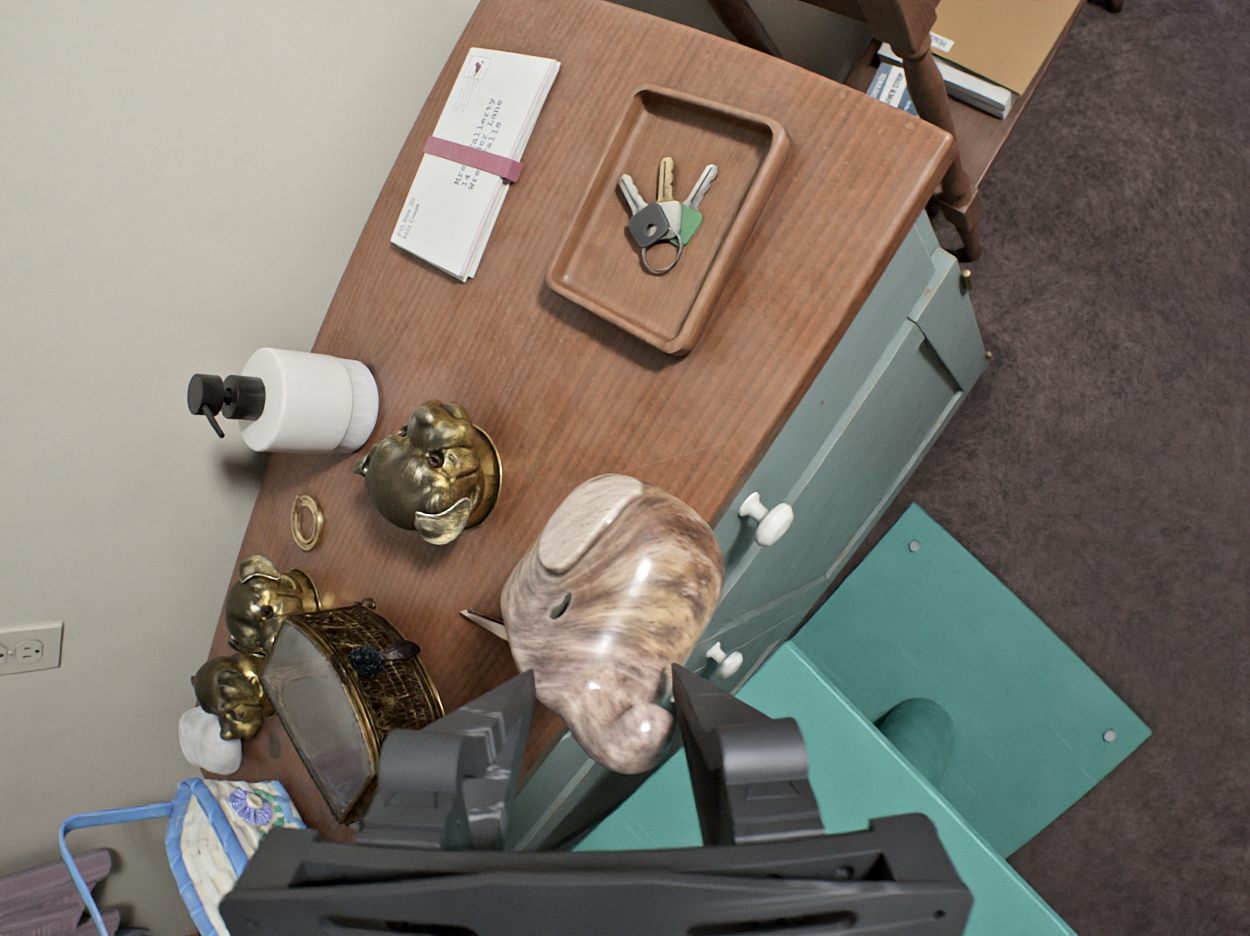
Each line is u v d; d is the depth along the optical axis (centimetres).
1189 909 75.1
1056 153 91.2
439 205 48.4
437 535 41.3
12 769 61.2
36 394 44.5
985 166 77.9
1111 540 87.9
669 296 38.2
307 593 57.7
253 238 51.5
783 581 77.5
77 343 45.0
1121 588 86.8
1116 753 84.4
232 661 61.1
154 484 58.0
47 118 34.1
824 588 103.2
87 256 41.9
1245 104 72.6
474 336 47.4
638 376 39.9
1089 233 89.1
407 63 51.0
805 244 34.2
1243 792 72.9
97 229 41.4
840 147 33.0
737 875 12.1
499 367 46.0
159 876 97.0
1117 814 84.2
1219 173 76.4
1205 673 78.4
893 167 31.5
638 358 39.9
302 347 61.9
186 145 42.7
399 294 52.2
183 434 57.5
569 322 42.7
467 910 10.7
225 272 51.4
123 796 78.9
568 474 42.7
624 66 40.6
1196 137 77.9
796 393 35.1
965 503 101.0
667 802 53.9
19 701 57.8
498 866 12.5
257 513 64.6
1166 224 82.0
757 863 12.1
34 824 68.2
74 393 47.1
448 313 48.9
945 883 10.6
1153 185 82.7
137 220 43.3
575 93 42.8
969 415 100.8
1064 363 92.2
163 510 60.4
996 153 77.0
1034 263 94.3
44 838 70.9
